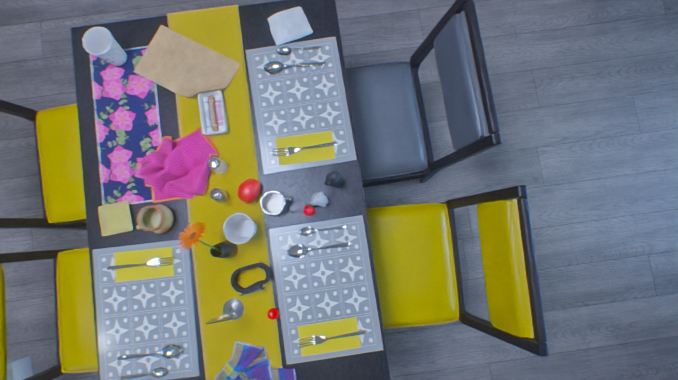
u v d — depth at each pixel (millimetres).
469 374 1879
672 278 1923
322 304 1168
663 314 1907
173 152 1174
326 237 1186
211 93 1199
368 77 1534
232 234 1132
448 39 1248
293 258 1180
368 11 2045
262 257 1184
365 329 1162
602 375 1880
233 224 1146
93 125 1222
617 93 2008
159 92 1232
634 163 1975
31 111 1527
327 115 1221
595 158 1976
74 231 1937
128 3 2046
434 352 1888
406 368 1881
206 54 1236
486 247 1257
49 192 1493
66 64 2015
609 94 2007
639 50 2029
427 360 1884
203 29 1250
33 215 1944
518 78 2014
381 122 1521
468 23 1150
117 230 1184
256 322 1167
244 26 1252
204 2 2047
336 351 1156
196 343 1159
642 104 2003
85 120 1223
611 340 1895
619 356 1888
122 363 1151
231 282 1141
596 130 1990
